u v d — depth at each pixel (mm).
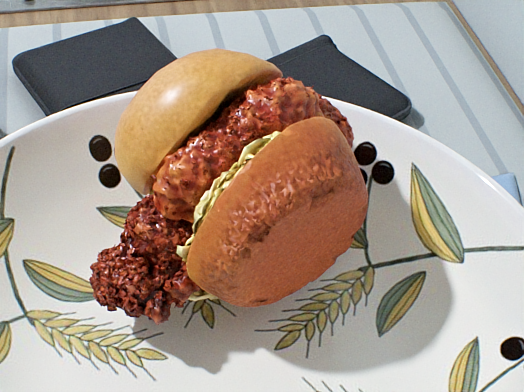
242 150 402
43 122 463
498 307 426
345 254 475
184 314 444
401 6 711
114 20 674
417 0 740
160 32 656
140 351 425
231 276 384
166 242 402
